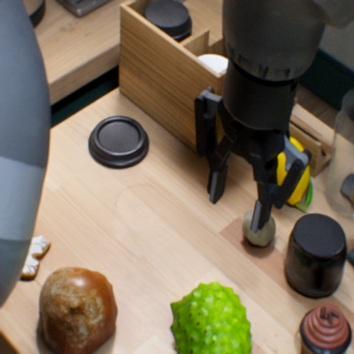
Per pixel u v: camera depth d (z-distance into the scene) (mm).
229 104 938
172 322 1162
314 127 1450
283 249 1267
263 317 1184
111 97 1474
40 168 494
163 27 1379
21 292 1190
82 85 1554
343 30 2963
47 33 1585
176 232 1279
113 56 1583
